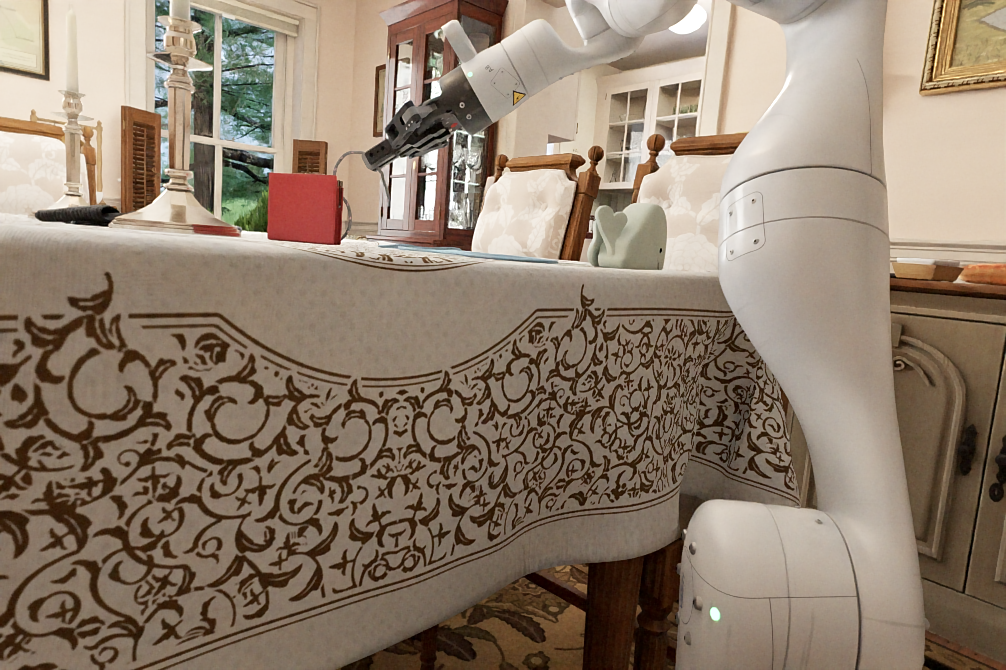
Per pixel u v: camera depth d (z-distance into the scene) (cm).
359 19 424.4
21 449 28.7
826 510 35.1
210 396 33.9
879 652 28.6
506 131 316.0
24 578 29.5
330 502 39.3
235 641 36.7
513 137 313.1
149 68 371.8
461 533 46.7
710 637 30.3
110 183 350.2
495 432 47.6
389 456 41.6
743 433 71.2
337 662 41.2
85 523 30.8
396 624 43.8
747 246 36.0
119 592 32.2
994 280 157.4
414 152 80.3
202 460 33.9
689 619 32.4
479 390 45.9
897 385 148.7
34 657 30.2
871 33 39.4
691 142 126.4
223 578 35.6
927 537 145.1
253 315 34.7
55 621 30.5
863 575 29.6
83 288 29.4
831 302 33.2
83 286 29.4
